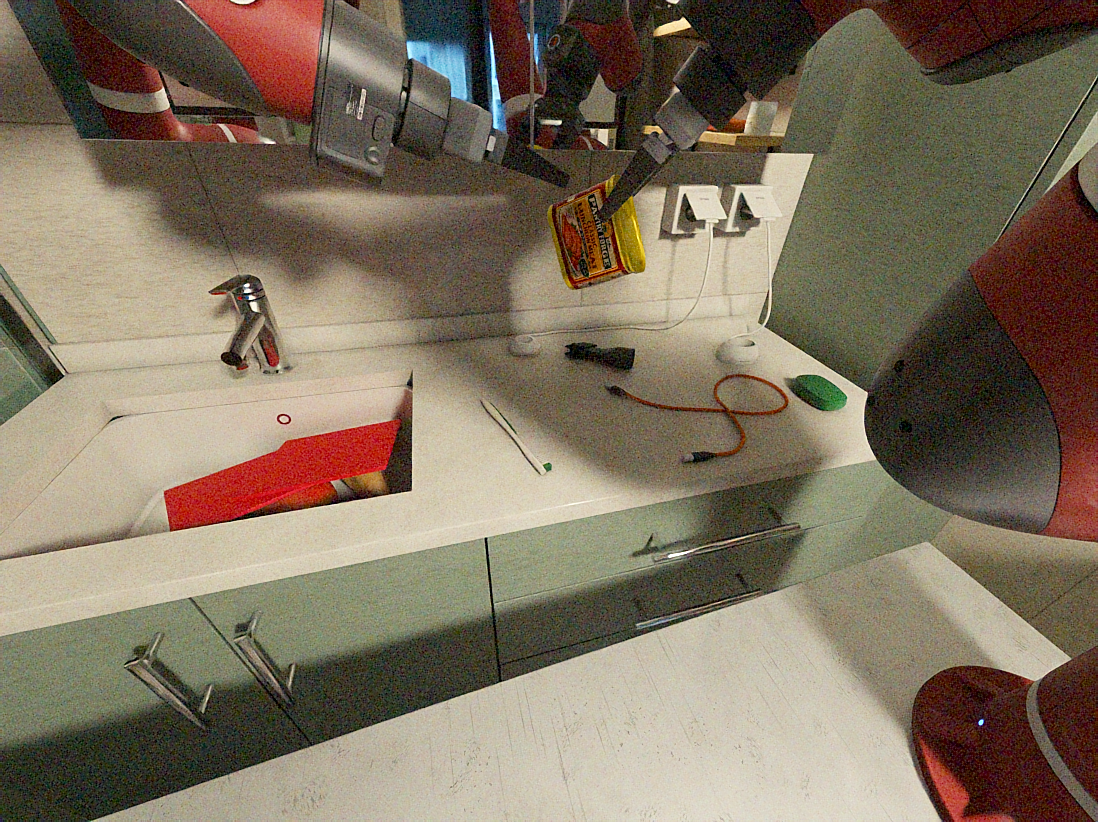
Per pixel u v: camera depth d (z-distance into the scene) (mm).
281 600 484
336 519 478
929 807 334
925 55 322
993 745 333
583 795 332
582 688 393
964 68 310
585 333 897
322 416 751
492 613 655
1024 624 459
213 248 669
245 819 315
